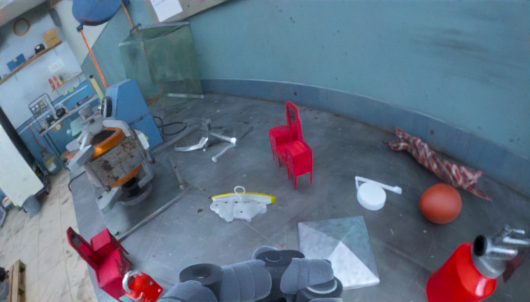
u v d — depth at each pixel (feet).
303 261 0.337
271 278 0.343
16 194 9.273
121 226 1.389
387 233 0.693
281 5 1.237
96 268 0.898
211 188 1.393
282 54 1.649
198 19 2.127
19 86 9.597
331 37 1.116
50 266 5.949
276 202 1.114
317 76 1.502
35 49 8.669
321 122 1.491
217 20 1.931
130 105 1.758
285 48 1.569
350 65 1.149
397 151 0.956
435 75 0.579
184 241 1.158
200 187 1.440
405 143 0.877
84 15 2.559
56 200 9.398
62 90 11.295
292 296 0.349
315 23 1.135
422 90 0.726
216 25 2.005
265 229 1.021
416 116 0.824
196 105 2.715
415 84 0.753
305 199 1.047
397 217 0.709
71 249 6.187
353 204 0.889
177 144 2.029
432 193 0.530
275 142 1.184
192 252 1.087
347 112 1.380
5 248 8.254
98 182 1.286
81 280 5.077
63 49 10.039
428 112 0.763
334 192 0.994
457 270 0.279
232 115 2.103
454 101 0.536
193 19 2.187
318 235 0.805
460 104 0.503
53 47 9.405
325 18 1.031
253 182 1.292
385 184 0.861
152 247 1.207
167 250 1.154
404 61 0.733
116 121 1.203
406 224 0.659
